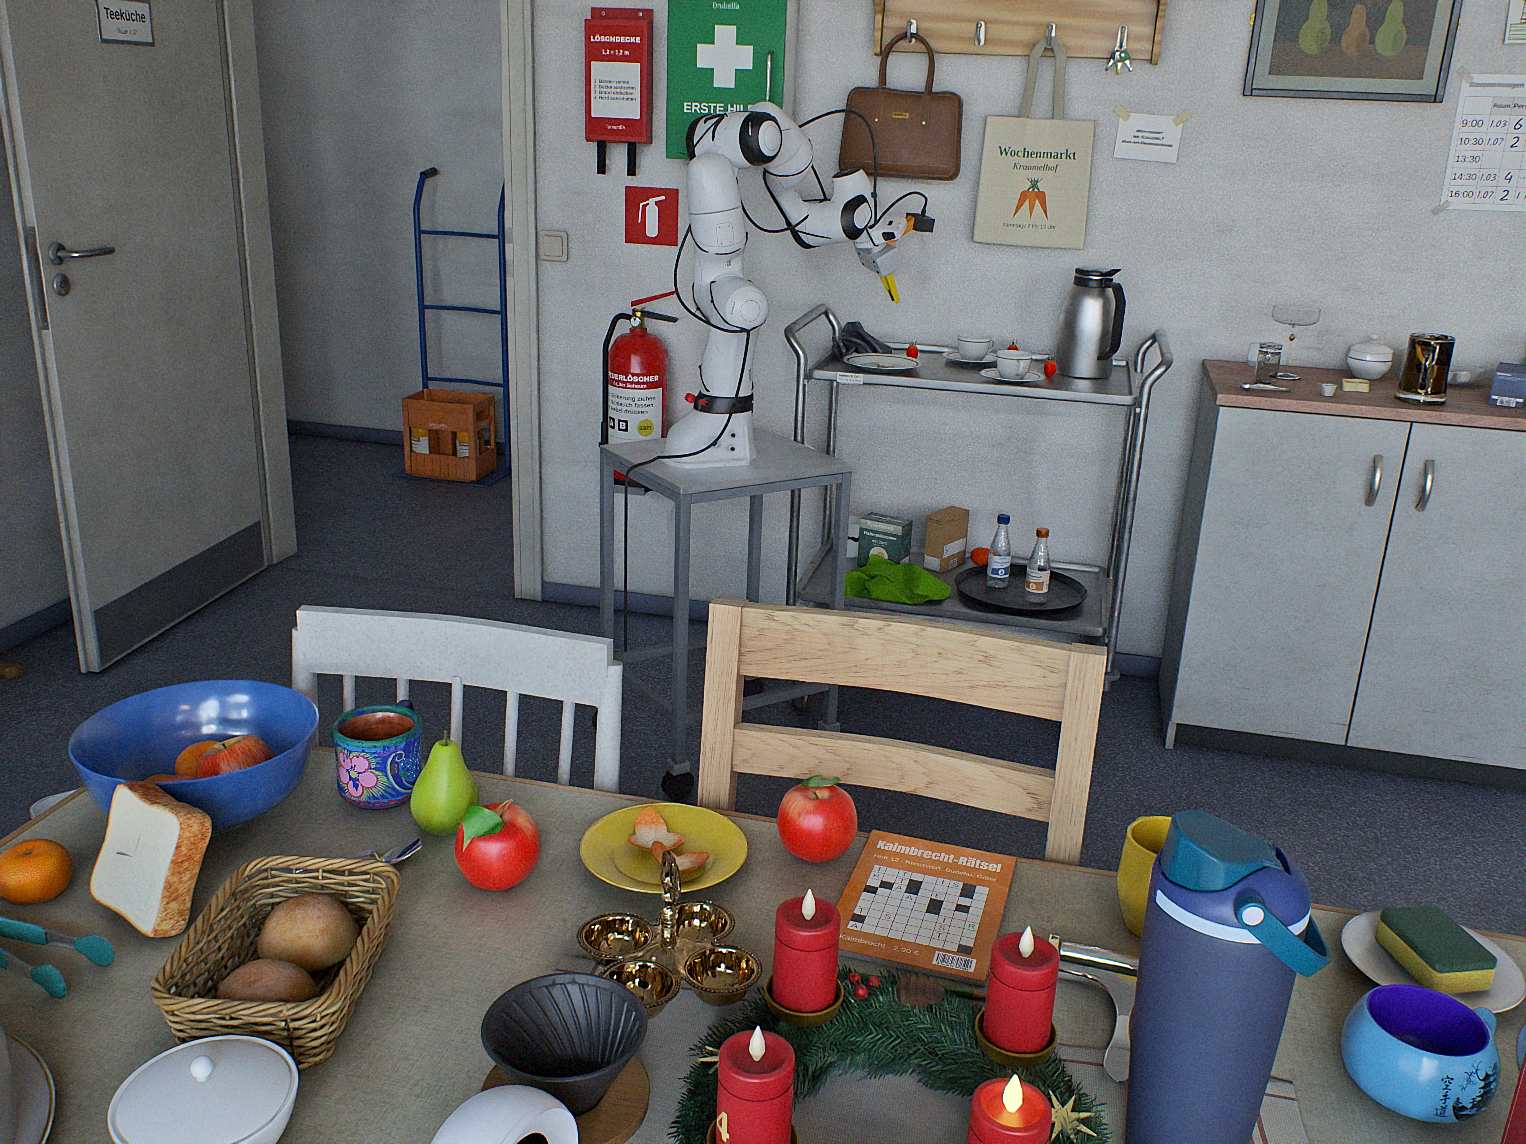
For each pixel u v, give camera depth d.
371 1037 1.042
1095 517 3.528
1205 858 0.829
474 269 5.346
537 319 3.715
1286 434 2.903
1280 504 2.953
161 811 1.146
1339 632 3.011
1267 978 0.831
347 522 4.638
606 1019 0.970
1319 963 0.826
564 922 1.196
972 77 3.258
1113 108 3.205
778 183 2.880
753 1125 0.819
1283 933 0.812
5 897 1.180
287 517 4.245
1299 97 3.089
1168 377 3.371
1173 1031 0.861
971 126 3.294
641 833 1.321
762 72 3.237
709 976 1.116
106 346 3.292
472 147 5.188
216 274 3.735
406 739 1.341
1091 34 3.149
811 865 1.301
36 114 2.980
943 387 3.002
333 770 1.445
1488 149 3.043
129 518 3.446
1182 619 3.159
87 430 3.250
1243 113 3.141
